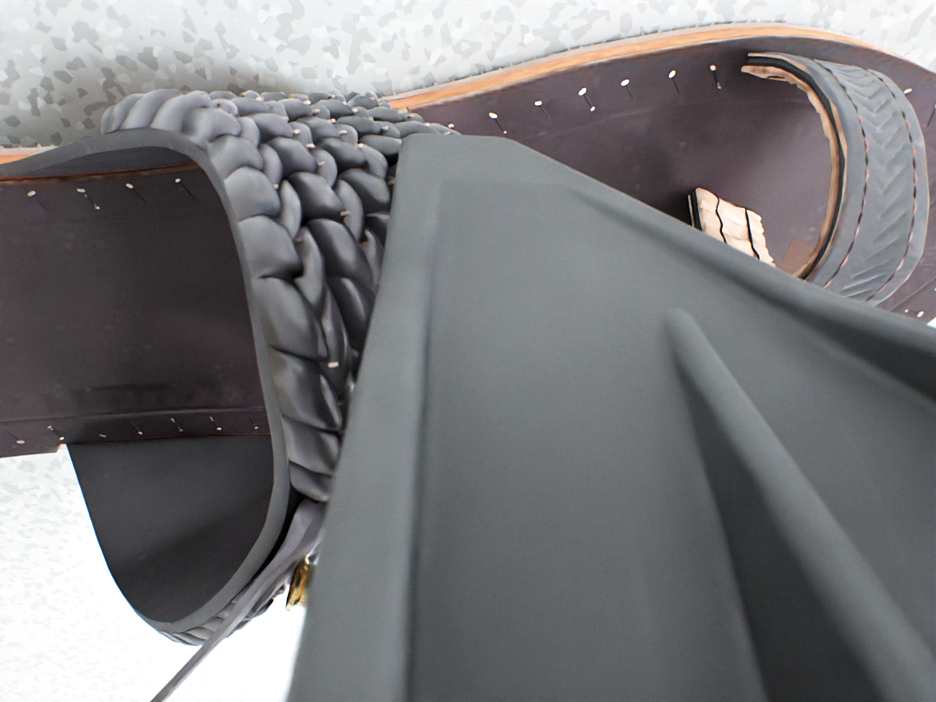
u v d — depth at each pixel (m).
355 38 0.114
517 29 0.116
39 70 0.112
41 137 0.119
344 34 0.113
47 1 0.106
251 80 0.116
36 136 0.118
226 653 0.228
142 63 0.113
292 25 0.112
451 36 0.115
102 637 0.214
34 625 0.207
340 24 0.112
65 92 0.114
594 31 0.117
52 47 0.110
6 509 0.175
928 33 0.123
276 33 0.112
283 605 0.214
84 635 0.213
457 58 0.118
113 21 0.109
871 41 0.123
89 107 0.116
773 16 0.119
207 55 0.113
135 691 0.237
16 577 0.192
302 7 0.110
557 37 0.117
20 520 0.178
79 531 0.183
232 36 0.112
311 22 0.112
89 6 0.107
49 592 0.197
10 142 0.119
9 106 0.115
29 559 0.188
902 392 0.050
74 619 0.207
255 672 0.237
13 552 0.185
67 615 0.205
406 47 0.116
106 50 0.111
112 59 0.112
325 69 0.116
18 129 0.117
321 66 0.116
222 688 0.242
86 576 0.195
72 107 0.116
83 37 0.110
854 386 0.051
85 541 0.185
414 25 0.114
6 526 0.178
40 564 0.189
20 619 0.204
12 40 0.109
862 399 0.050
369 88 0.119
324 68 0.116
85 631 0.211
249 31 0.112
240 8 0.109
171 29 0.110
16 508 0.175
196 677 0.235
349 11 0.111
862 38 0.123
